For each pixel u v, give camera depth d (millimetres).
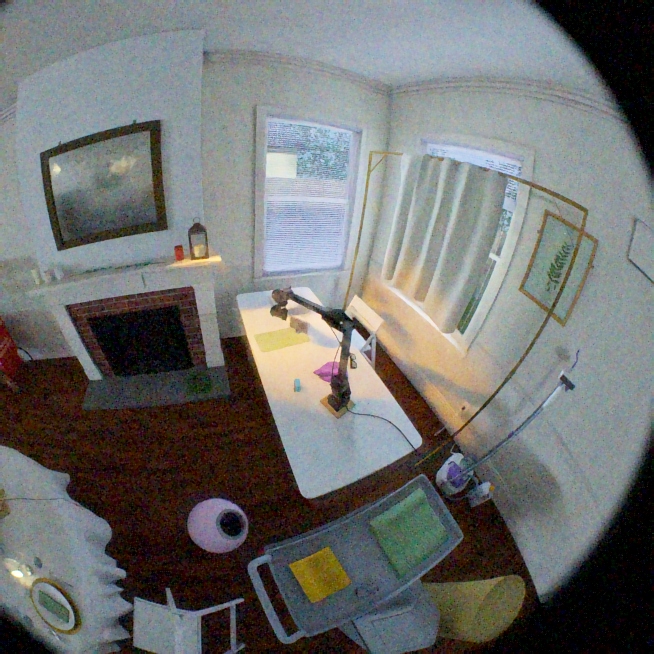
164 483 1363
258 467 1562
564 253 596
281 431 1131
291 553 545
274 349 1655
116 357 2198
